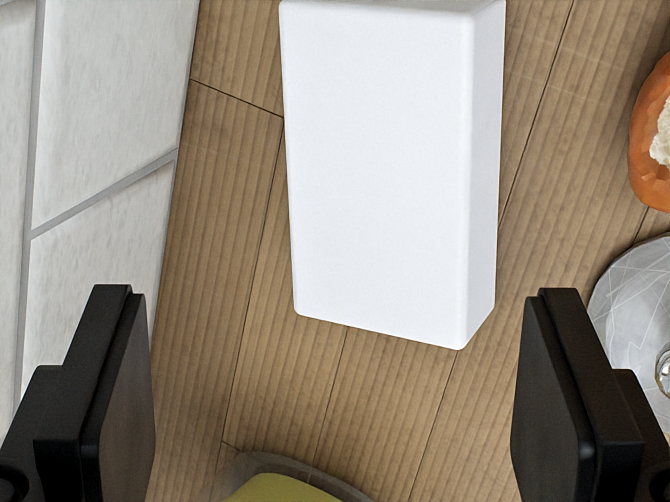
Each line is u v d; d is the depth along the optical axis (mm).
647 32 282
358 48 289
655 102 266
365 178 304
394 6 282
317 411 388
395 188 301
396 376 365
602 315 313
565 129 303
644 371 312
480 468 364
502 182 318
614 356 316
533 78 301
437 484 376
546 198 314
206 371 406
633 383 148
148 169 356
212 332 397
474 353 347
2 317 310
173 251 390
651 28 281
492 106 298
